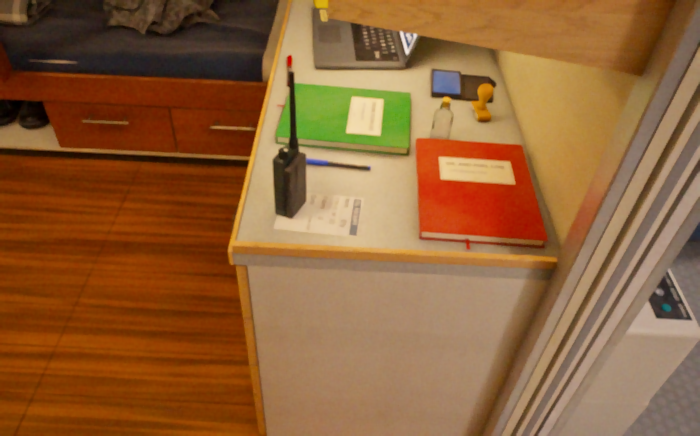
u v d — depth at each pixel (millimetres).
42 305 1778
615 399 1349
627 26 655
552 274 953
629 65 688
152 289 1837
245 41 2120
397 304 1029
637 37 664
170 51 2026
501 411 1203
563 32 663
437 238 990
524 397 1157
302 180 993
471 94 1338
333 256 947
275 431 1397
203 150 2218
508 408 1191
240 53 2021
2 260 1908
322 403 1291
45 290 1821
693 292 1892
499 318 1044
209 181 2234
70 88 2049
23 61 2016
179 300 1808
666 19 647
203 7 2174
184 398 1565
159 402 1554
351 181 1099
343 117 1221
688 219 802
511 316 1039
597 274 911
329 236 990
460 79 1371
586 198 836
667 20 646
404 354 1139
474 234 974
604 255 860
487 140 1211
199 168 2290
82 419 1513
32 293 1811
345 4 651
